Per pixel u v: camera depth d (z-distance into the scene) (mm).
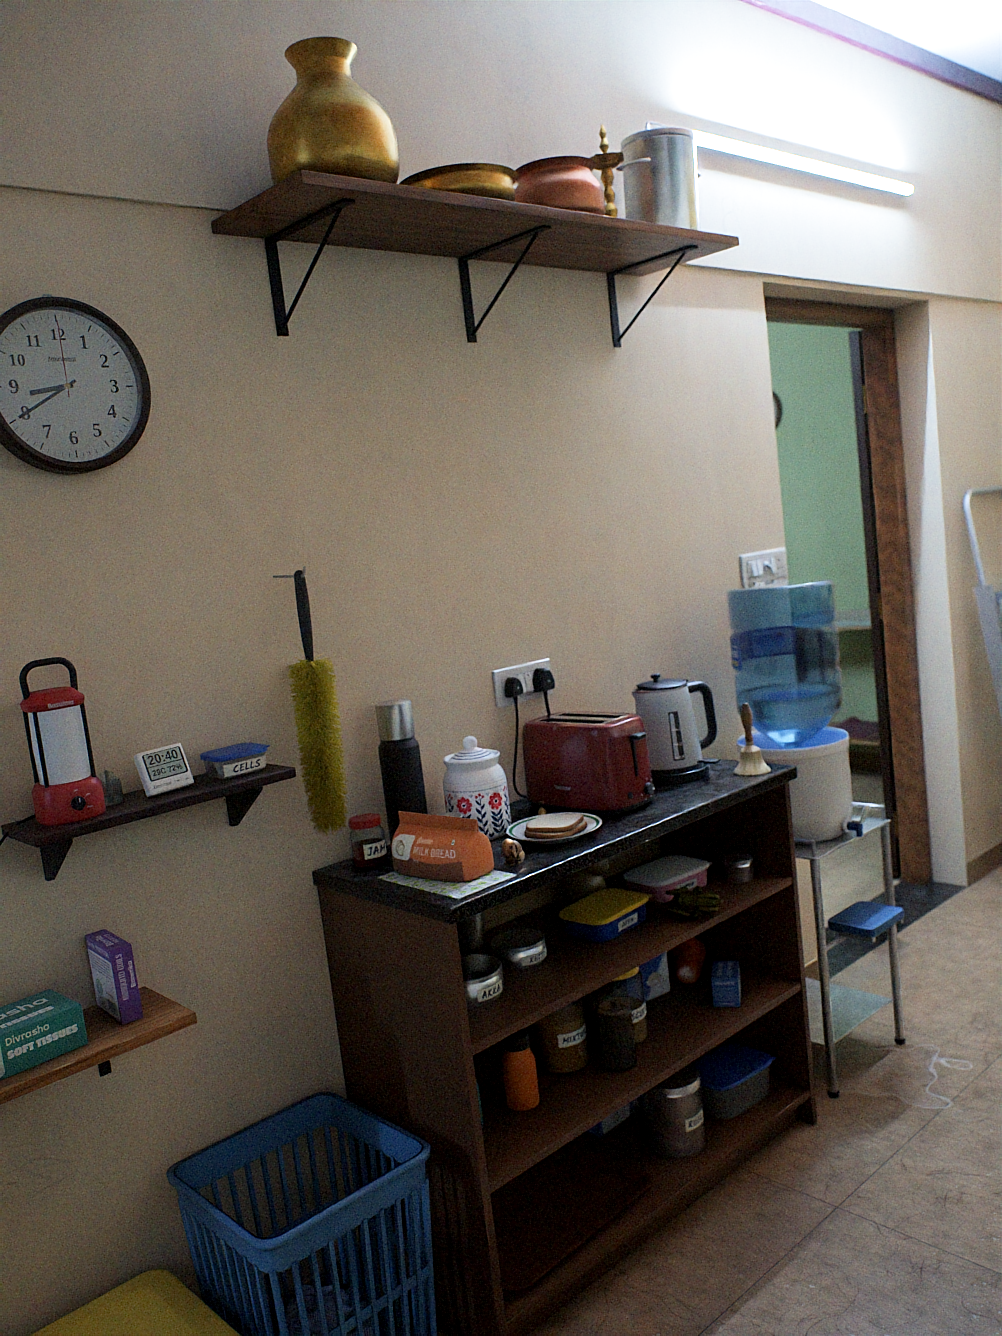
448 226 2142
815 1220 2313
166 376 1955
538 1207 2315
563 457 2629
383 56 2246
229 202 2019
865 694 5888
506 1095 2205
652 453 2848
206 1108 2025
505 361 2500
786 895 2610
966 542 4048
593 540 2703
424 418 2346
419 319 2334
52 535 1825
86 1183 1876
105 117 1861
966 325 4028
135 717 1925
